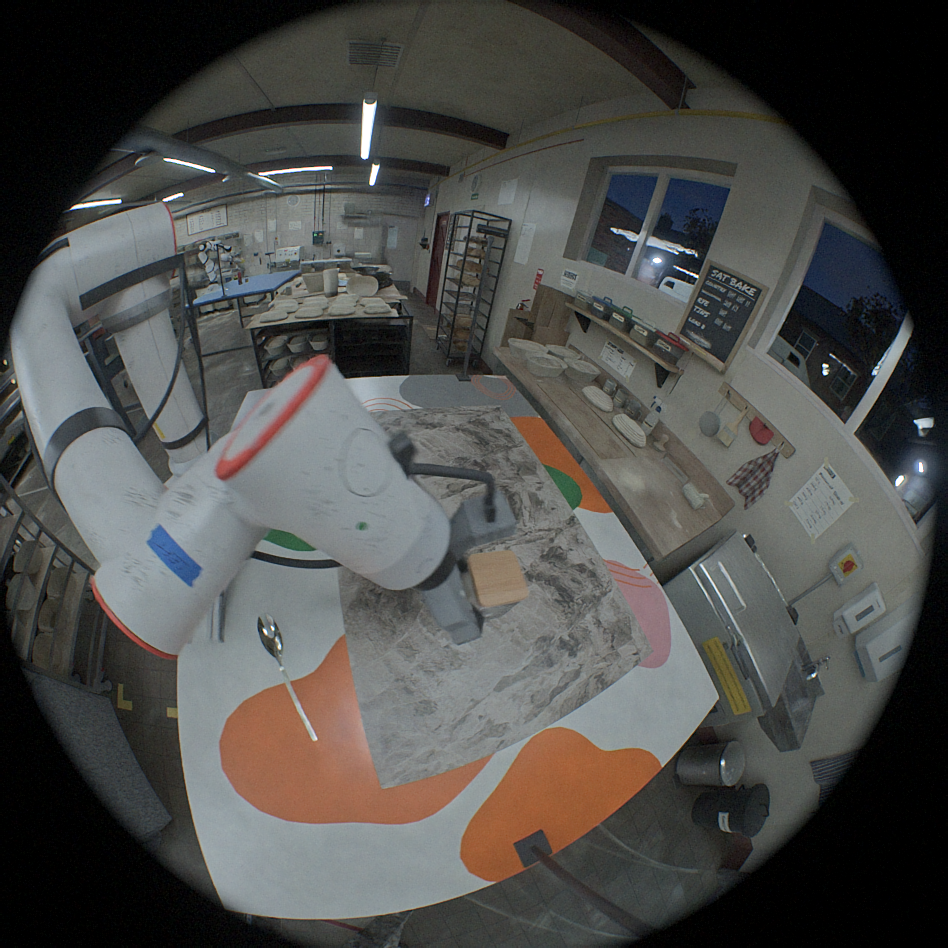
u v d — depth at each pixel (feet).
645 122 1.997
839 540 1.402
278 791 0.769
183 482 0.406
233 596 1.474
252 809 0.626
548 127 4.086
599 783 1.043
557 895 1.207
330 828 0.706
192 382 7.780
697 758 2.363
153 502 0.350
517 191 6.391
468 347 3.721
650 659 1.676
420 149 8.076
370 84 2.696
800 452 1.972
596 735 1.282
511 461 2.969
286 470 0.311
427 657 1.550
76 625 1.310
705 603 2.048
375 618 1.656
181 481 0.408
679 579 2.382
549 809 0.939
